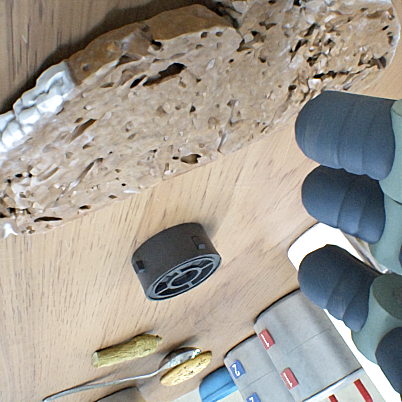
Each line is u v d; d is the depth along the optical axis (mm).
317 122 60
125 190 159
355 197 69
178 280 267
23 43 112
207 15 118
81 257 218
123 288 277
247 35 130
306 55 151
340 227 73
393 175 56
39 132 118
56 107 112
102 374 430
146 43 112
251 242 323
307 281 78
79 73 111
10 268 195
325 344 508
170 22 115
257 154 218
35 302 234
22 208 137
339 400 794
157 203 210
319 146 61
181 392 841
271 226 315
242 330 608
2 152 118
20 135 115
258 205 272
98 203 158
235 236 297
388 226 66
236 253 327
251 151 213
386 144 54
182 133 149
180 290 263
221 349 654
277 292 513
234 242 306
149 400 724
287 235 351
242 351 673
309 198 74
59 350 313
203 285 352
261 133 171
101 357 353
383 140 54
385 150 54
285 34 141
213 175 214
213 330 514
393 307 68
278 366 546
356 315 72
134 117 130
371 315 71
